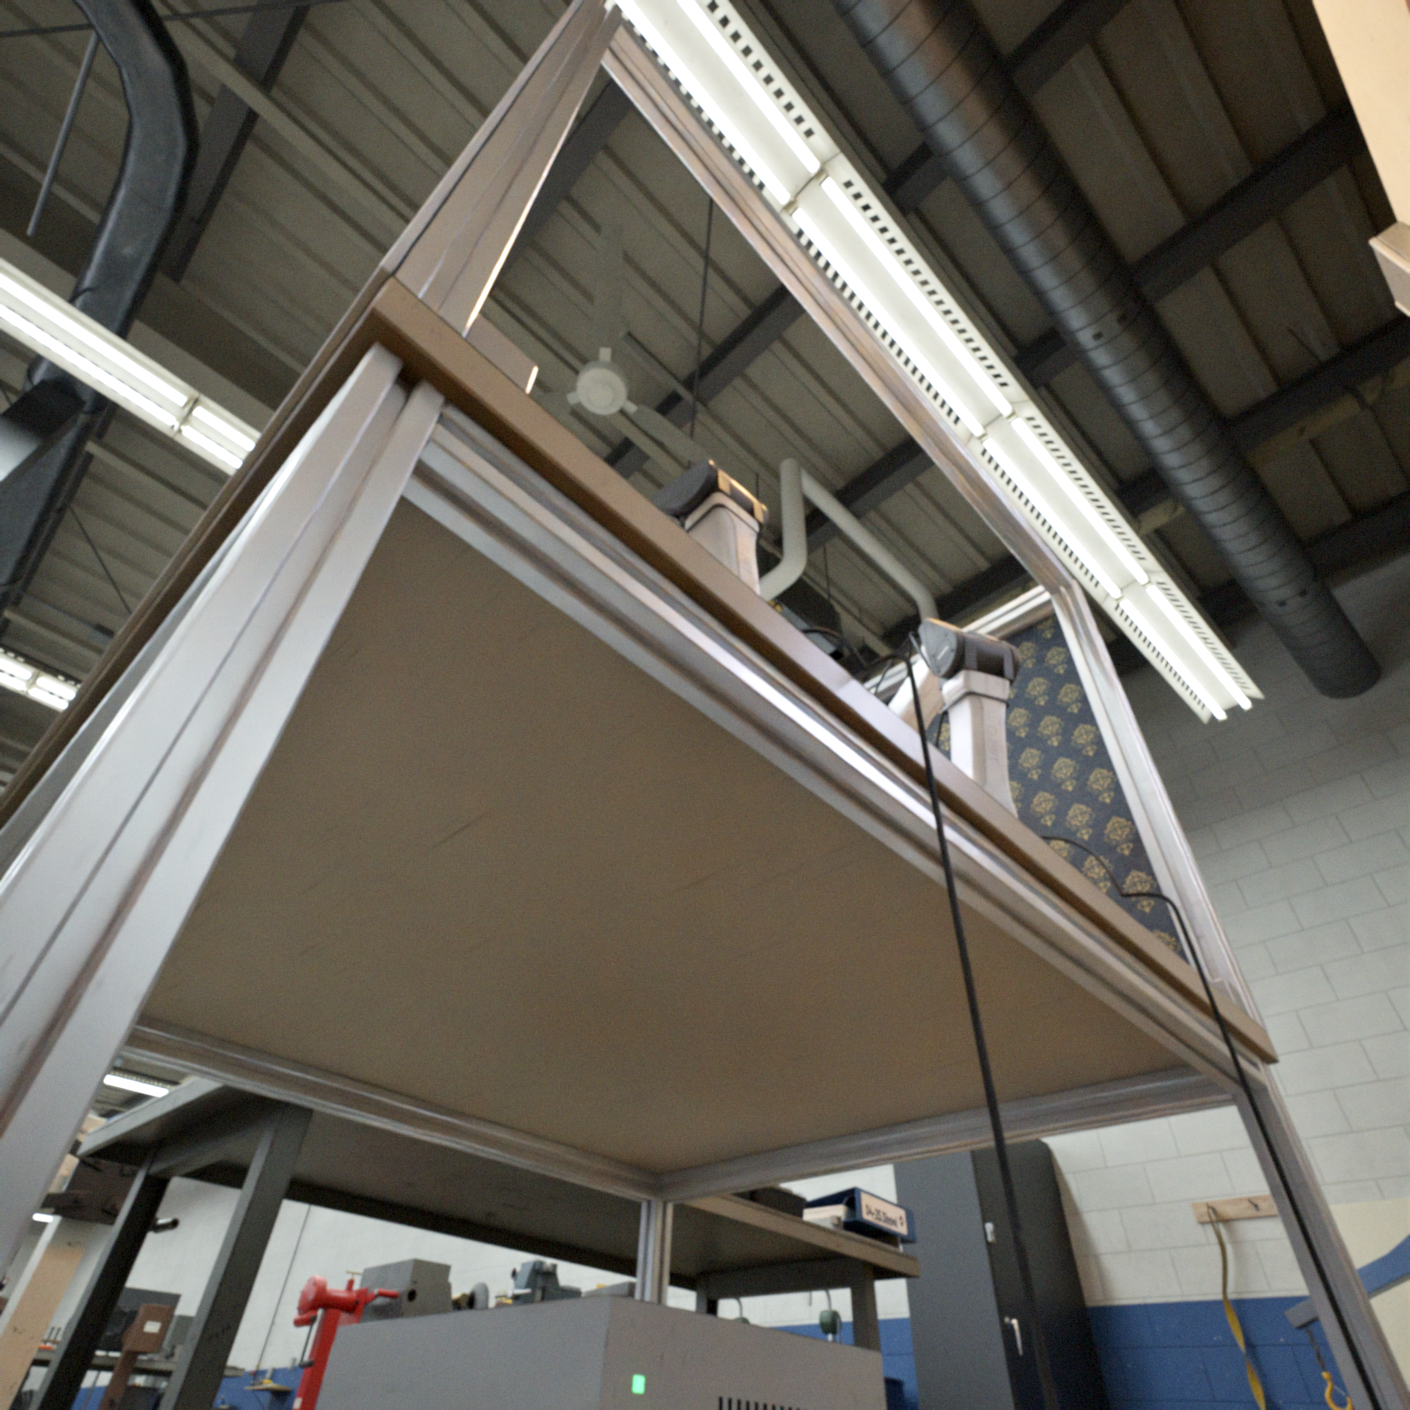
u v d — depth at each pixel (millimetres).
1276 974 4761
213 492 5807
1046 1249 4601
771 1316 5930
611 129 3885
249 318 4901
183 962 888
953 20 2965
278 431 461
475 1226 2167
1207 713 4786
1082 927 715
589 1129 1256
